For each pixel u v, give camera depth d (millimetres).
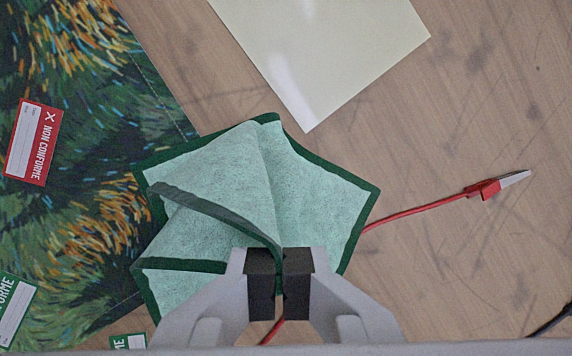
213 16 180
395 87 197
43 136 175
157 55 180
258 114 190
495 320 224
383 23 190
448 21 195
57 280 186
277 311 205
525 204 216
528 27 202
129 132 181
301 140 194
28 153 175
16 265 182
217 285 75
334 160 198
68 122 176
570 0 202
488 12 198
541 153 213
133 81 178
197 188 124
